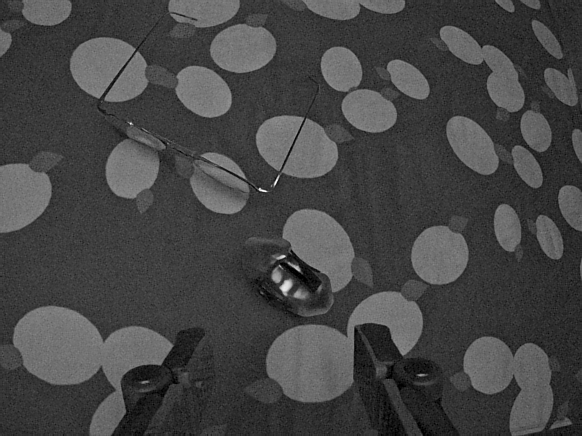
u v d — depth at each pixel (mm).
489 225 355
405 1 407
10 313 232
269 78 330
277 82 331
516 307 341
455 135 372
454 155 364
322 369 279
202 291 271
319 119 332
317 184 316
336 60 355
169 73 306
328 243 305
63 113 275
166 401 100
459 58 406
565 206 396
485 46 427
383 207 327
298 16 358
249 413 258
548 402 326
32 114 268
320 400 273
